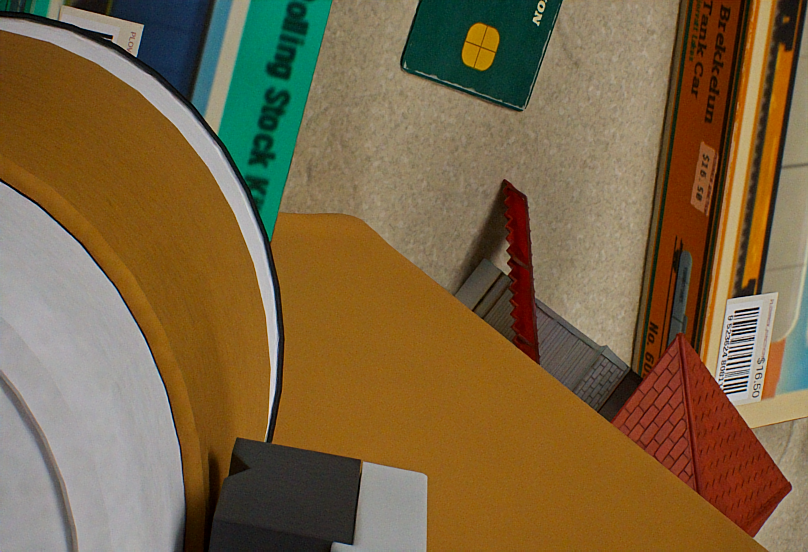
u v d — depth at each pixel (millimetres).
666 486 422
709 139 603
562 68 596
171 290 131
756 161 601
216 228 163
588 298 635
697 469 509
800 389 649
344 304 491
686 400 510
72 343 107
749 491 534
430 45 564
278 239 531
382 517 119
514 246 577
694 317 618
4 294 106
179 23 474
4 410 106
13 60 156
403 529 118
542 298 623
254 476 121
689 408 509
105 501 107
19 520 106
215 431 132
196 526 124
